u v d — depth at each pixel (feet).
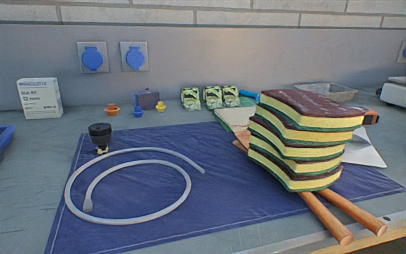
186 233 1.121
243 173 1.573
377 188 1.457
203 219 1.202
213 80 3.085
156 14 2.704
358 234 1.172
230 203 1.312
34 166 1.611
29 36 2.400
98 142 1.689
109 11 2.570
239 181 1.493
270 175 1.559
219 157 1.751
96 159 1.658
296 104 1.250
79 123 2.284
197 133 2.119
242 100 3.010
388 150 1.912
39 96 2.304
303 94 1.480
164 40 2.759
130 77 2.795
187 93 2.733
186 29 2.783
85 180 1.473
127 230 1.130
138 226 1.154
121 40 2.637
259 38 3.062
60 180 1.478
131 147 1.870
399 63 3.849
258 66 3.191
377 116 2.345
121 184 1.444
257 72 3.217
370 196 1.388
